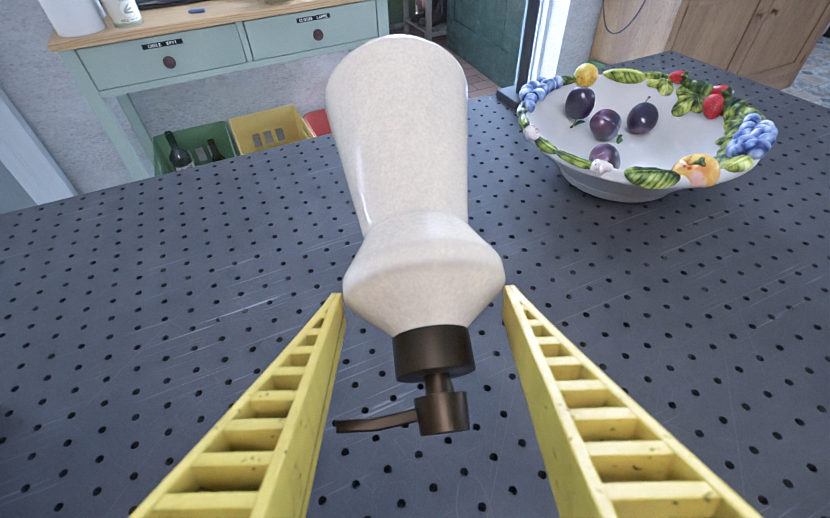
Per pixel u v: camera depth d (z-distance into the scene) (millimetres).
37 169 1463
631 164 529
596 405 113
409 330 155
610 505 81
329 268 457
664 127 575
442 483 299
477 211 516
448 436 323
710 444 310
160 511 87
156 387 364
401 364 154
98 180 1681
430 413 147
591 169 437
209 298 434
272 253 478
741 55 2168
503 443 317
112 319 425
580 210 509
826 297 401
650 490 84
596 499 82
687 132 552
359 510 290
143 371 375
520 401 340
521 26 2333
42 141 1520
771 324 382
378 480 303
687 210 500
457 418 146
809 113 651
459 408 148
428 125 176
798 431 314
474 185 555
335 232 499
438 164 173
